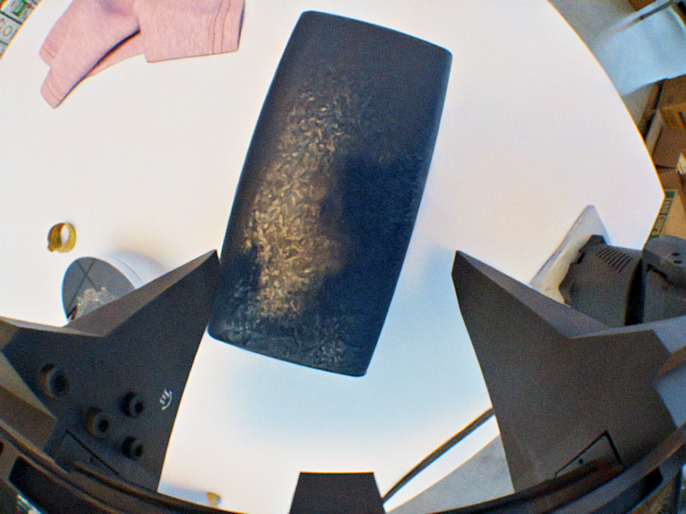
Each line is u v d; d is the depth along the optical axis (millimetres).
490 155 169
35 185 156
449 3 155
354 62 136
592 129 169
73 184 159
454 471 1123
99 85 151
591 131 169
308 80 136
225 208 167
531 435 55
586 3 866
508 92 164
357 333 151
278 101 137
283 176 141
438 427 190
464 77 162
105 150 158
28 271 163
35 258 163
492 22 157
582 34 896
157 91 155
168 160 162
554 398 50
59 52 124
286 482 192
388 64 136
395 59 136
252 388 180
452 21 157
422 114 140
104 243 165
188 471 189
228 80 157
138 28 140
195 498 194
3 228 157
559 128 168
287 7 152
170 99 157
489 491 1167
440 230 173
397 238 148
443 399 187
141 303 62
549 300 64
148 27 134
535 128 168
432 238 174
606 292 130
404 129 140
